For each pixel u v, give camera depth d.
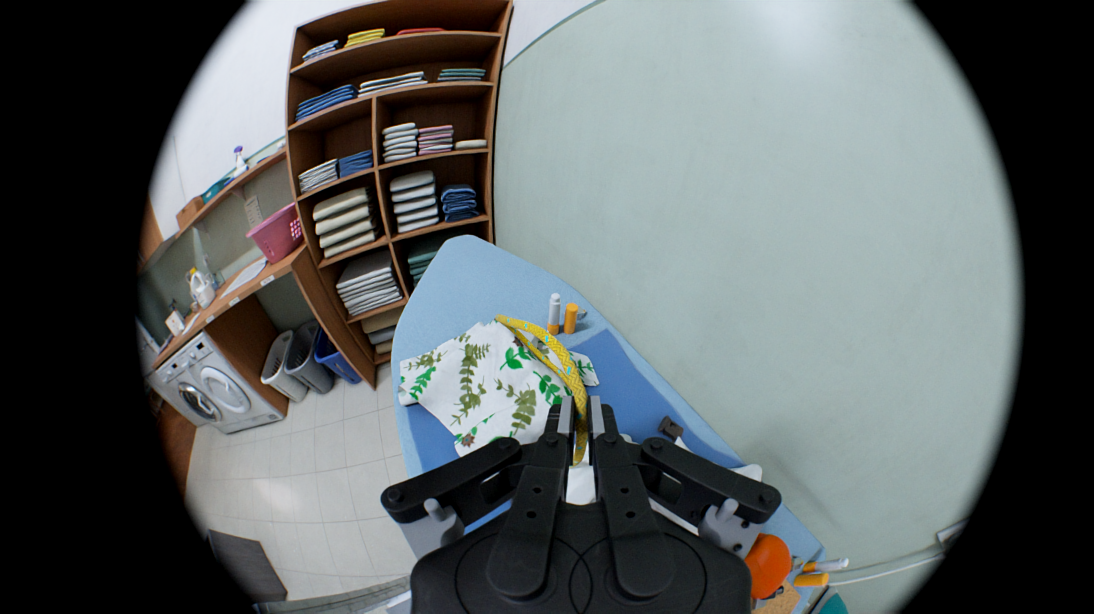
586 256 0.461
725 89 0.135
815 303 0.138
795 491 0.137
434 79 0.596
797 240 0.143
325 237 0.506
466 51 0.500
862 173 0.056
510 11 0.340
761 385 0.207
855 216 0.079
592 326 0.367
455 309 0.349
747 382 0.225
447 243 0.532
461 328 0.319
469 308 0.356
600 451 0.070
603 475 0.053
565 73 0.319
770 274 0.179
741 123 0.144
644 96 0.222
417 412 0.199
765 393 0.202
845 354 0.108
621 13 0.152
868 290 0.080
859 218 0.075
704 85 0.151
